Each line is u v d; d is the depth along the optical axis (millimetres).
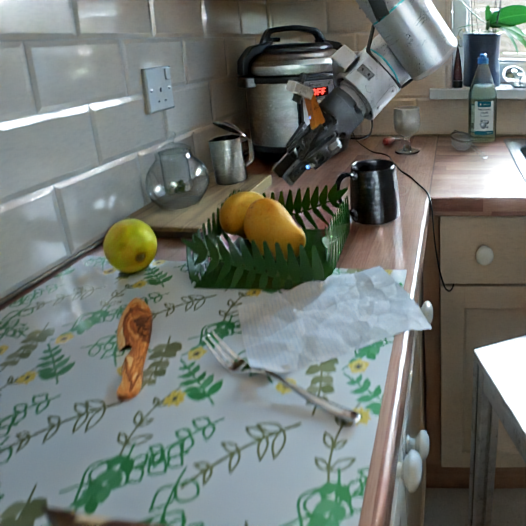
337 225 621
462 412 1061
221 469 297
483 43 1374
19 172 516
